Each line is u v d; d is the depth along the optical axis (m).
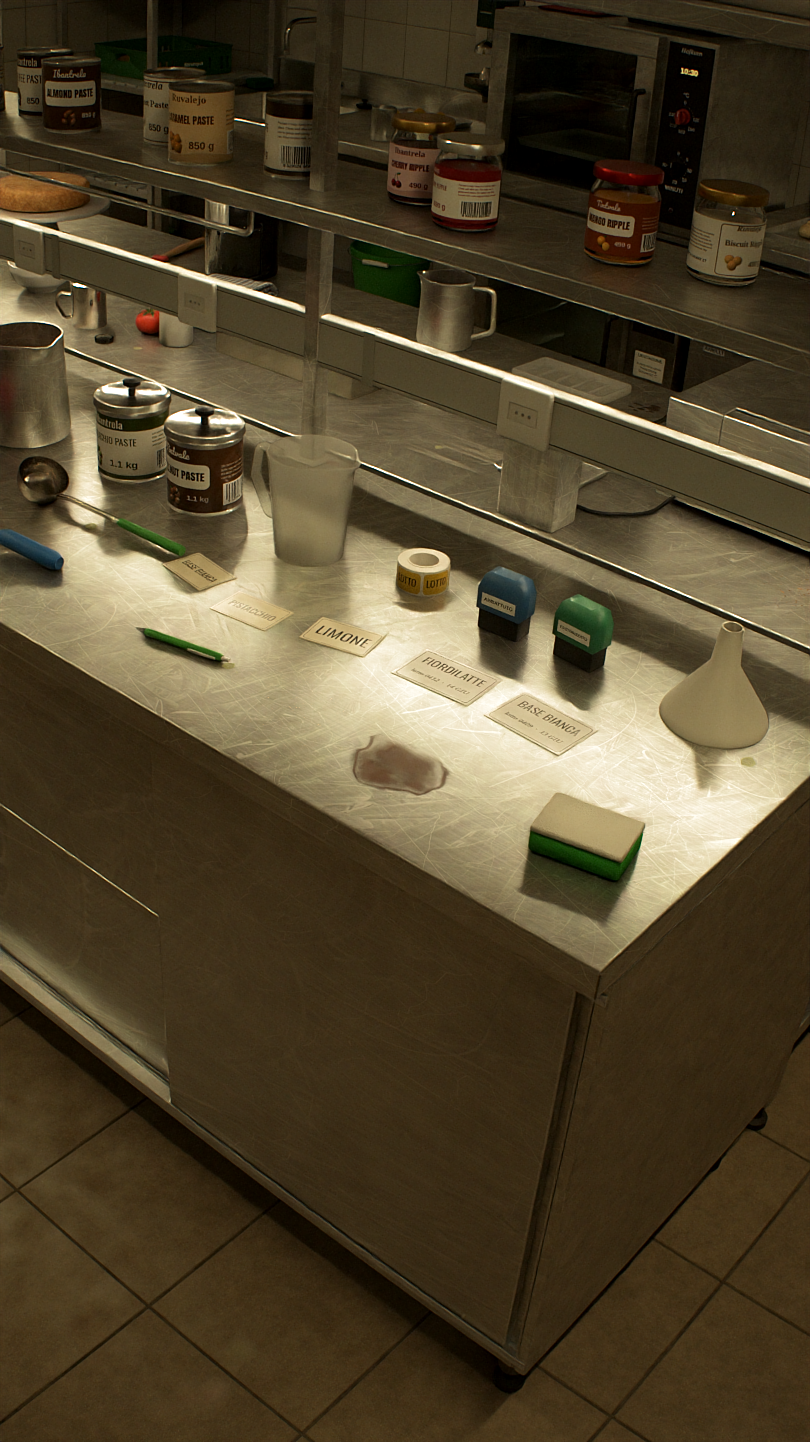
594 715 1.677
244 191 1.985
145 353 2.616
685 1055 1.671
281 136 2.023
